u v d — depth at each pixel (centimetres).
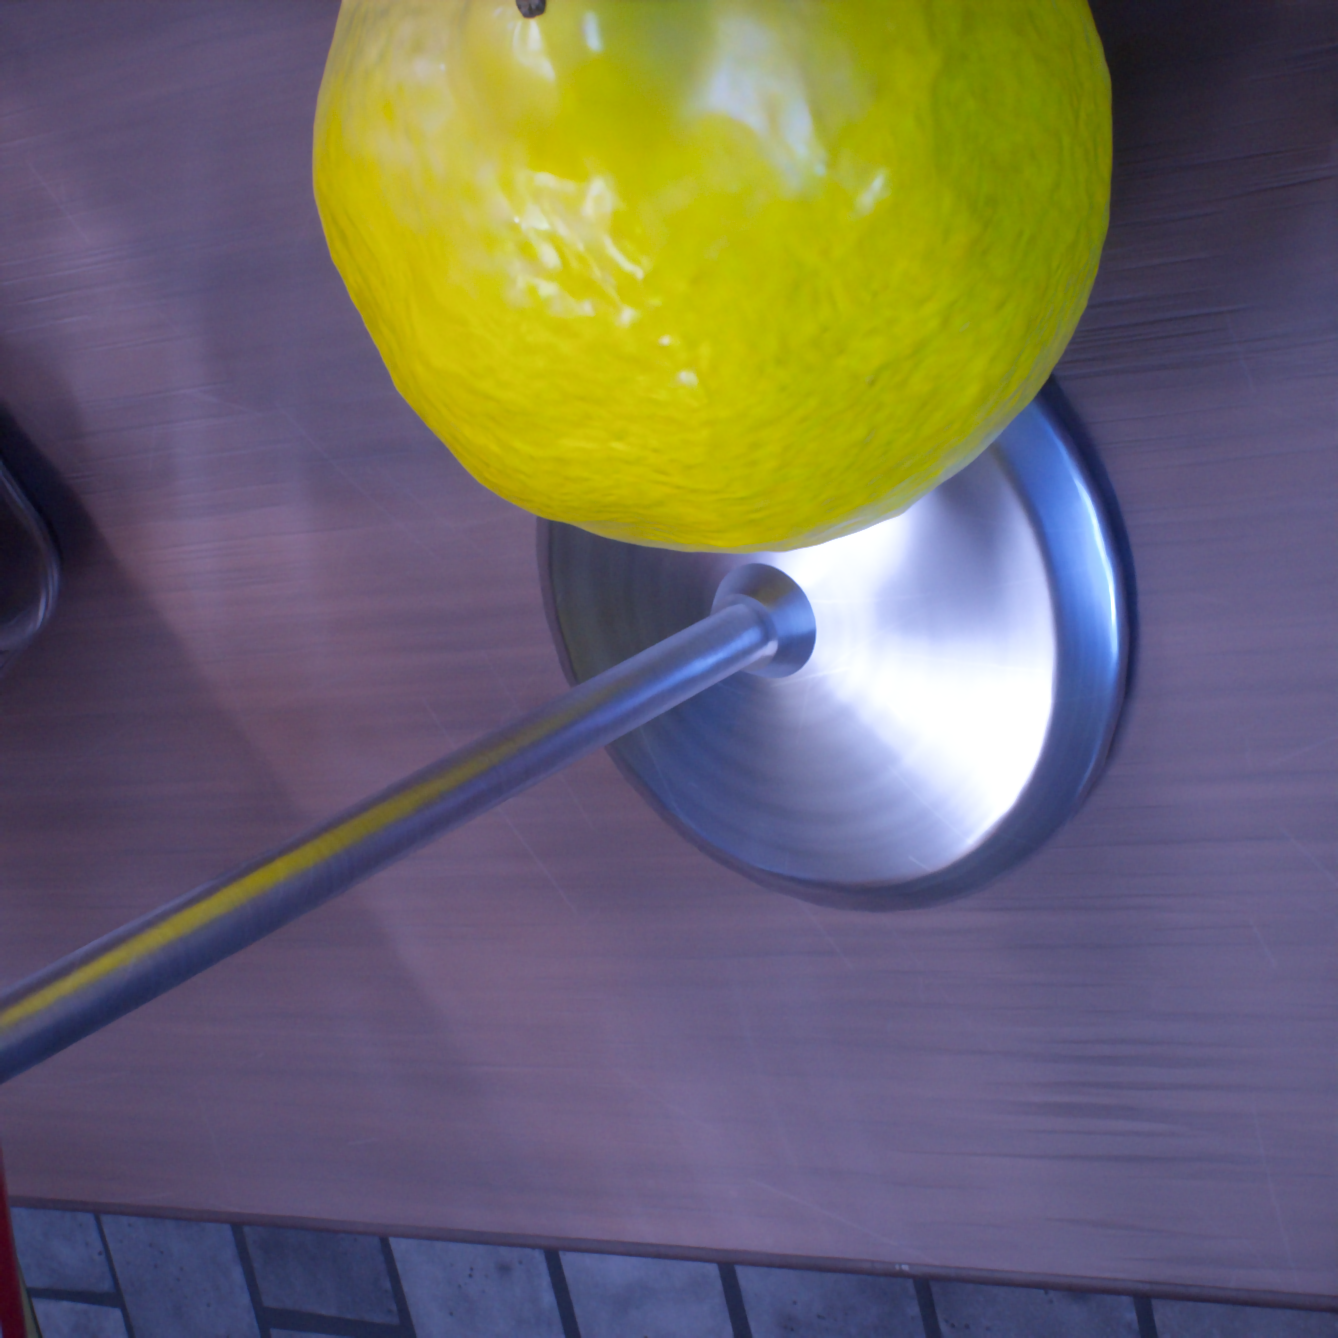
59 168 34.8
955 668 28.8
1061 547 28.1
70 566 36.7
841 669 29.3
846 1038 32.1
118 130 34.1
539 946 34.2
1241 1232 30.0
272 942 36.7
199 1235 158.0
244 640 35.4
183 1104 38.6
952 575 28.5
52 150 34.8
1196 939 29.2
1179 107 26.7
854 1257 33.0
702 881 32.6
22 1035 21.2
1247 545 27.6
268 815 36.1
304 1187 37.8
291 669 35.1
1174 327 27.4
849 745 29.6
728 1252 34.1
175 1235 159.1
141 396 35.1
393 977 35.7
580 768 33.1
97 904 38.4
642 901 33.1
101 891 38.2
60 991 21.6
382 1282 151.3
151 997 22.4
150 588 36.0
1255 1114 29.5
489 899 34.4
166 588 35.9
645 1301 141.2
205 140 33.4
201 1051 38.1
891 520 28.6
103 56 33.9
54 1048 21.6
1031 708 28.6
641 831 32.8
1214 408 27.4
